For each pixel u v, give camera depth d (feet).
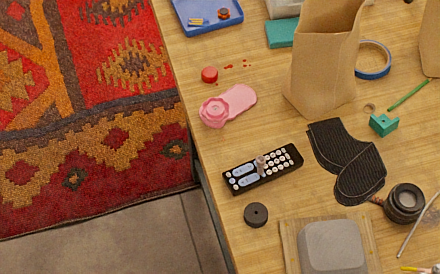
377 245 4.598
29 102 8.292
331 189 4.812
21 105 8.275
